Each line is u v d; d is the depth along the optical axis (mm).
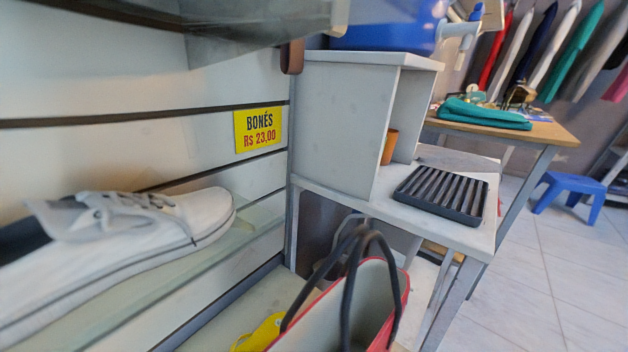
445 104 1034
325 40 556
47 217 186
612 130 2312
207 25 270
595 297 1288
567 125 2451
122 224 223
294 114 530
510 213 967
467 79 2783
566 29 1922
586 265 1504
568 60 1999
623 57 1821
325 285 725
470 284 406
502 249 1576
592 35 2214
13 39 211
